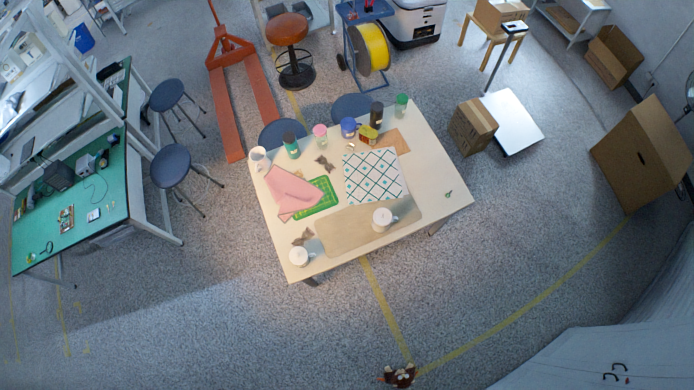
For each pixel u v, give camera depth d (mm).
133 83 2189
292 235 1449
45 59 1123
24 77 1094
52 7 3774
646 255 1917
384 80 2768
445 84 2738
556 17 3021
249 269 2104
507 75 2795
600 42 2598
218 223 2253
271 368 1806
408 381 1555
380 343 1868
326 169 1577
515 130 2398
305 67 2832
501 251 2084
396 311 1956
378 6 2211
